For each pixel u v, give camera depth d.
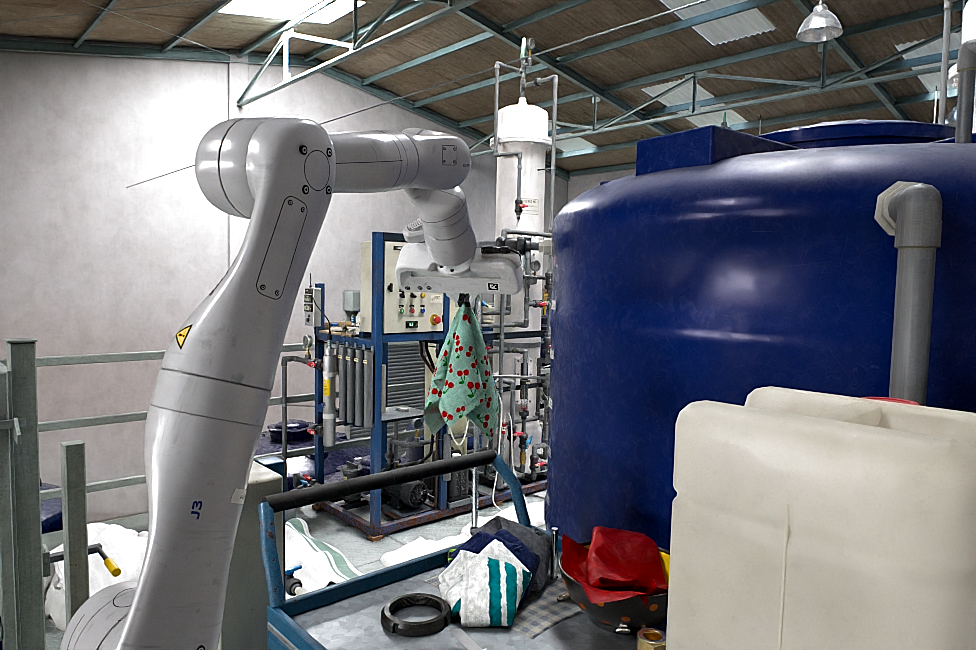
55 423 3.034
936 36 8.298
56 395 10.306
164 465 0.515
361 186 0.737
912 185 0.948
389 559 3.046
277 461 1.185
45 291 10.119
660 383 1.272
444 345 1.140
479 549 1.112
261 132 0.562
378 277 3.247
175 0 8.959
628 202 1.328
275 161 0.554
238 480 0.547
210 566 0.528
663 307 1.262
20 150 9.786
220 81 11.658
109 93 10.517
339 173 0.710
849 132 1.449
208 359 0.530
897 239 0.956
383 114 13.928
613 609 0.927
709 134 1.264
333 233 13.336
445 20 10.643
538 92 12.934
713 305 1.188
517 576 1.012
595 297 1.427
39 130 9.927
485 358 1.129
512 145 4.146
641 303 1.304
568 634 0.966
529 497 4.052
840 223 1.066
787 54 10.128
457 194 0.931
